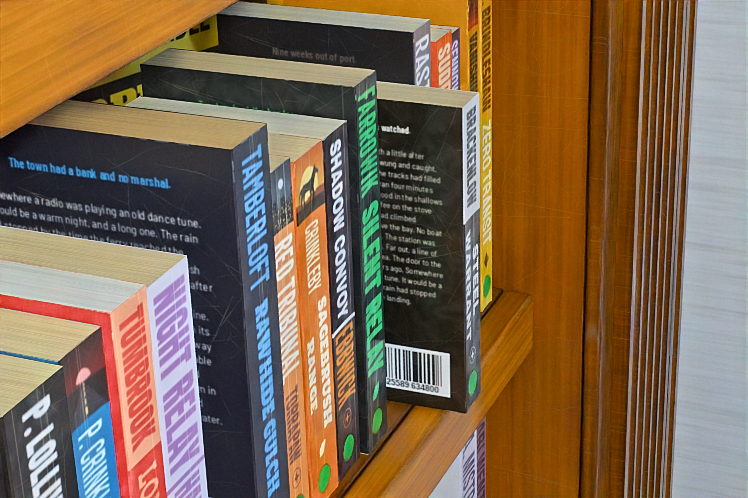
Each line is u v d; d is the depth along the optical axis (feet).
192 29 2.731
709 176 3.514
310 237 2.283
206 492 2.088
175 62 2.459
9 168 2.154
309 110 2.373
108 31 1.577
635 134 3.018
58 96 1.513
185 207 2.067
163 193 2.072
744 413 3.709
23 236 2.021
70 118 2.128
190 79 2.431
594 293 3.055
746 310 3.605
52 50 1.493
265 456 2.222
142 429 1.899
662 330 3.488
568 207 3.004
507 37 2.917
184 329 1.972
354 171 2.385
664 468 3.730
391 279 2.640
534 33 2.894
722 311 3.629
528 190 3.023
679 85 3.311
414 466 2.587
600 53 2.860
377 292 2.525
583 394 3.155
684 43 3.299
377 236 2.492
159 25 1.665
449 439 2.734
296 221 2.231
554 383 3.168
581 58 2.878
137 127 2.089
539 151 2.982
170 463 1.986
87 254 1.966
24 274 1.896
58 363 1.728
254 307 2.125
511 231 3.071
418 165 2.537
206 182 2.039
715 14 3.366
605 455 3.265
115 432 1.865
